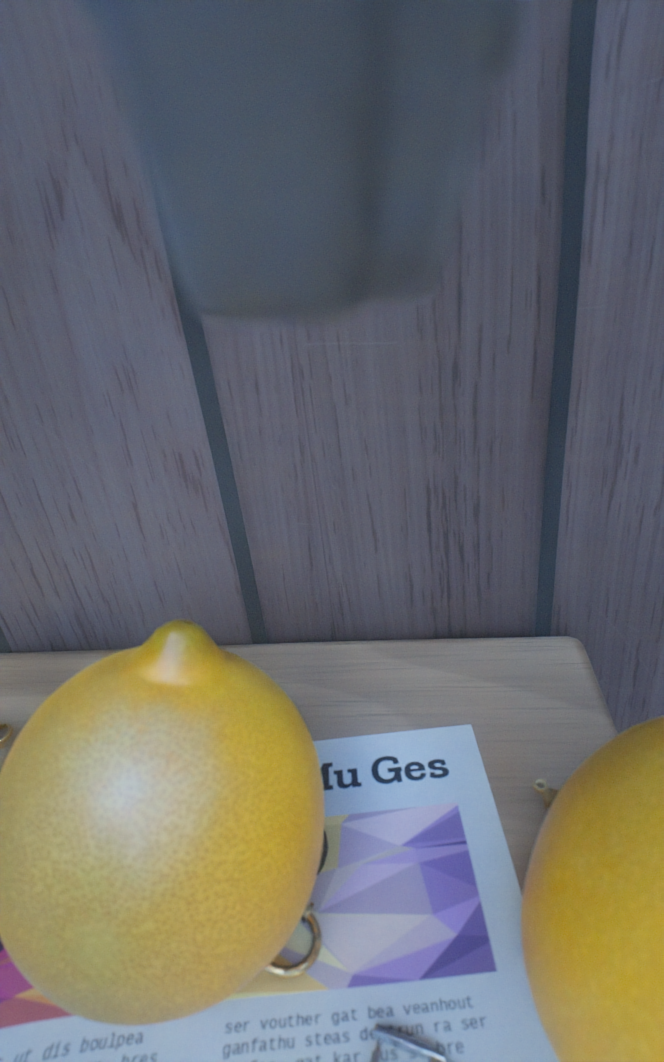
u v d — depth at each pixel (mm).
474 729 178
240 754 104
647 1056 76
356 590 211
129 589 219
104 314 172
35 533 210
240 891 99
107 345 176
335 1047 117
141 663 111
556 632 214
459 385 174
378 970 127
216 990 102
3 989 131
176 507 201
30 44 142
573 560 199
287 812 107
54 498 203
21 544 213
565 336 167
